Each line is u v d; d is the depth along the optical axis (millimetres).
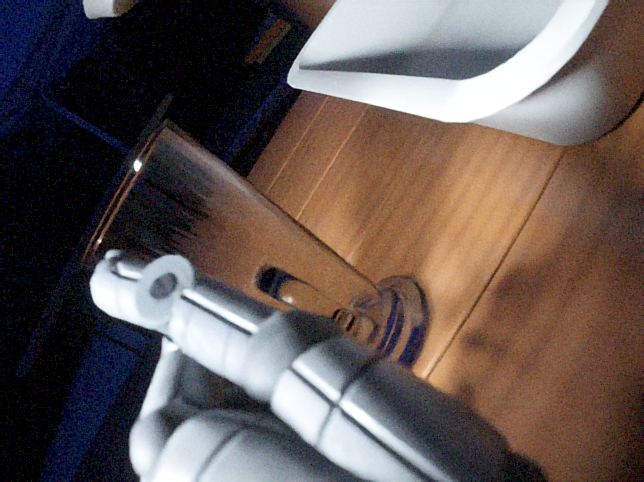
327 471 66
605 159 182
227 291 103
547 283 180
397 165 328
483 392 180
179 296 104
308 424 74
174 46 6896
